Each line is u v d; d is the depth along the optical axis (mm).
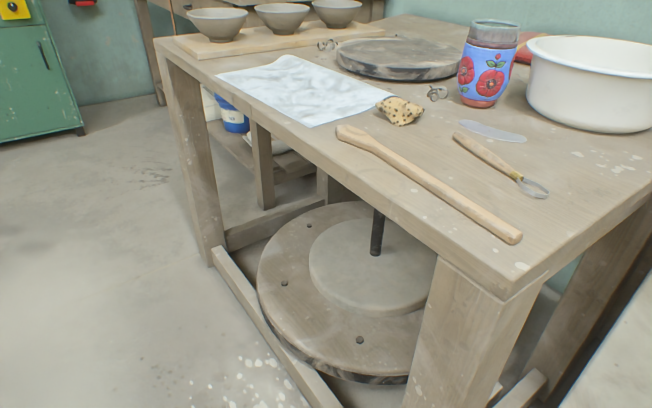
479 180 471
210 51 869
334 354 954
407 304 1045
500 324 379
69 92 2120
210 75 780
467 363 421
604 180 479
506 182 469
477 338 396
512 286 343
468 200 414
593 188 463
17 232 1554
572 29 1071
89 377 1066
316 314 1051
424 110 612
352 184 489
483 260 358
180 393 1035
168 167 1999
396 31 1305
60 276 1366
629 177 487
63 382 1052
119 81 2706
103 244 1507
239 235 1453
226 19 872
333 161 508
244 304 1233
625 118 560
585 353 1166
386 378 932
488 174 484
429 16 1427
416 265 1153
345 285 1086
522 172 490
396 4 1531
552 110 607
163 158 2075
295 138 570
